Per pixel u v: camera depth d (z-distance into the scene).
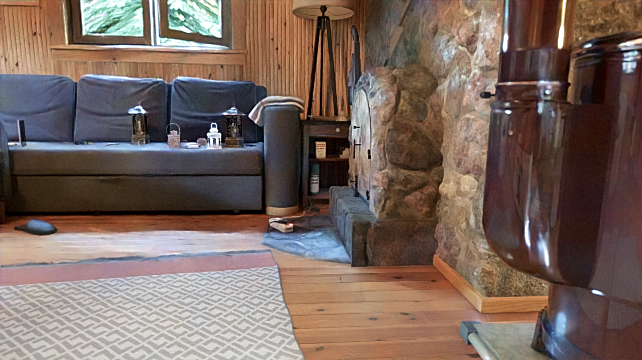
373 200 1.849
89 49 3.233
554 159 0.799
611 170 0.793
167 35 2.995
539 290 1.422
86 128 2.944
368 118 1.988
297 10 3.263
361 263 1.790
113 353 1.121
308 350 1.157
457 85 1.631
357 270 1.751
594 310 0.838
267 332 1.240
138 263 1.780
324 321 1.319
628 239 0.777
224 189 2.601
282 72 3.444
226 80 3.411
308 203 3.031
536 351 1.079
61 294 1.473
